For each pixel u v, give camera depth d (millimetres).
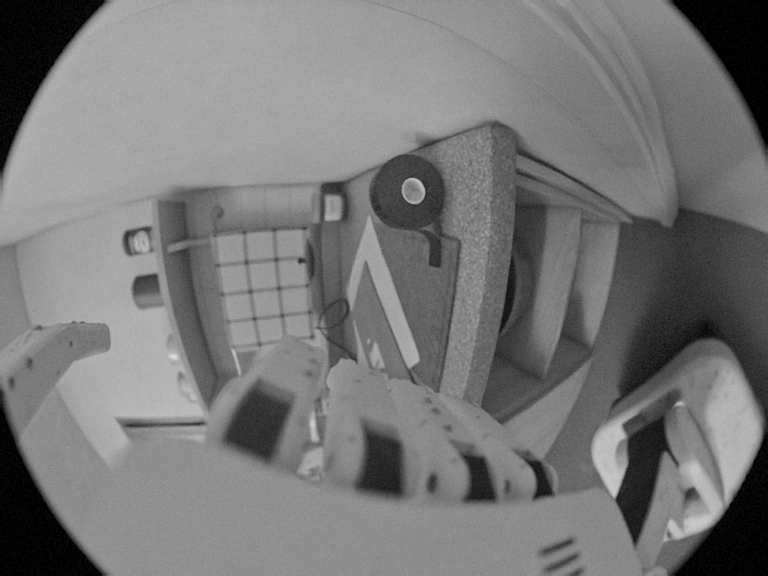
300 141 276
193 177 372
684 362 278
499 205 212
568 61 64
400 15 69
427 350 331
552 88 94
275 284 657
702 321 352
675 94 69
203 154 252
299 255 665
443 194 265
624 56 58
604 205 418
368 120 219
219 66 87
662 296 507
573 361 613
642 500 156
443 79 131
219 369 704
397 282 395
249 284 624
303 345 68
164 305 479
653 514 114
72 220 325
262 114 176
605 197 437
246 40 72
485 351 263
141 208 467
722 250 265
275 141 263
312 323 737
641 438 288
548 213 489
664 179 185
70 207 217
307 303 712
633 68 62
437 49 96
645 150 120
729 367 145
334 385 67
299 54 97
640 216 546
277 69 109
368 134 265
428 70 121
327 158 383
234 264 591
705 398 191
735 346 211
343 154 361
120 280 478
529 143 235
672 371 311
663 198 223
